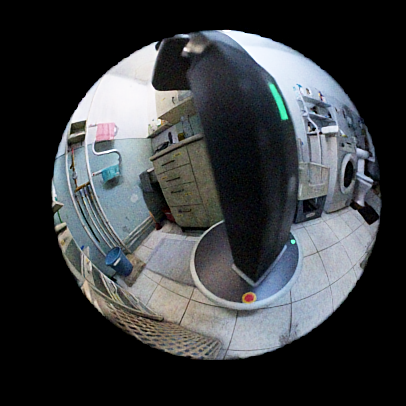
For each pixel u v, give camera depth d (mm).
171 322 154
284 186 125
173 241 886
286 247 326
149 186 966
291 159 133
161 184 791
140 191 1049
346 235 226
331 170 450
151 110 950
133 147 896
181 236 962
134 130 845
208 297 220
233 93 67
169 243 864
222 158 140
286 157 114
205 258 403
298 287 230
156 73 79
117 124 539
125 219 774
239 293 215
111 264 295
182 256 693
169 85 169
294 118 663
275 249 196
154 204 1274
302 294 173
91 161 335
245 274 265
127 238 737
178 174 708
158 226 1146
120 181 751
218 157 147
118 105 400
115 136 576
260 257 154
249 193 123
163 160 684
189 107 721
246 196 131
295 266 225
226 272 314
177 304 295
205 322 187
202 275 316
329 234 384
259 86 62
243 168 115
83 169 247
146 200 1137
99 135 316
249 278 250
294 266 228
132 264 537
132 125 784
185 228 1058
